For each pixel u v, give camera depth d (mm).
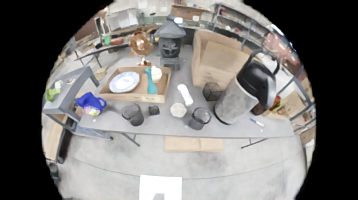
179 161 1038
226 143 1188
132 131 393
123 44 898
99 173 842
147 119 426
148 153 1043
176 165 1014
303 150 1246
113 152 990
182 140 1122
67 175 683
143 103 466
